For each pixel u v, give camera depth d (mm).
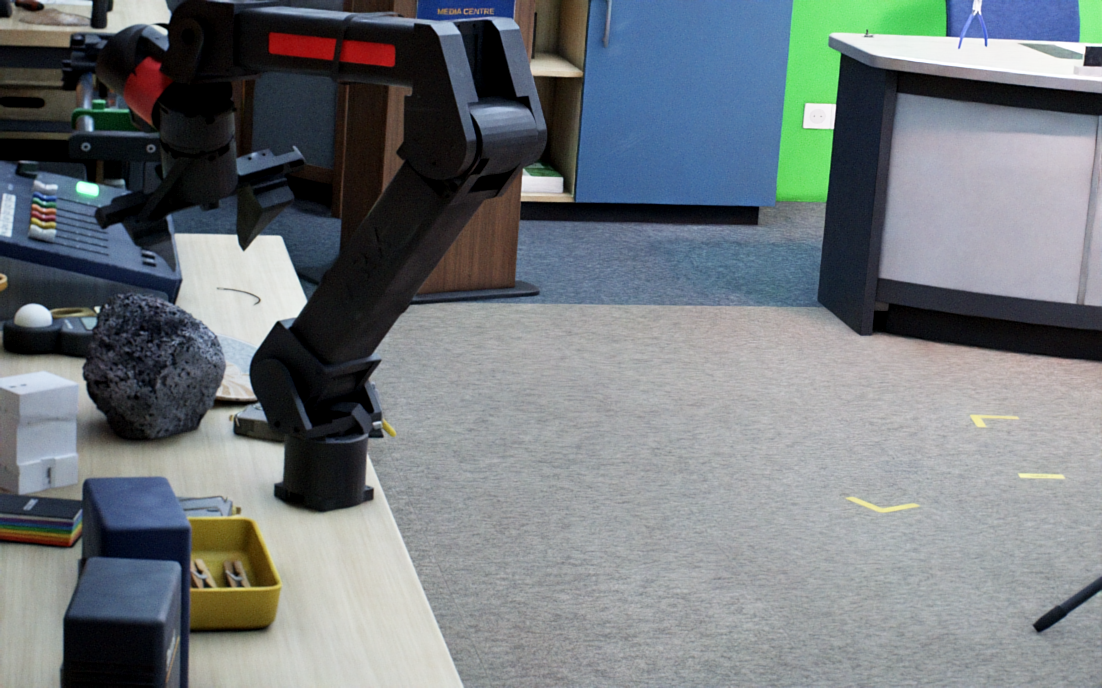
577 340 5867
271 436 2012
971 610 4177
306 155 7140
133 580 1268
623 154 7225
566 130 7360
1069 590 4311
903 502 4768
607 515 4561
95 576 1268
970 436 5269
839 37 6262
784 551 4426
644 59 7181
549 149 7594
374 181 6075
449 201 1732
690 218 7379
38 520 1711
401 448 4886
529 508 4568
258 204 1983
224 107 1880
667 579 4232
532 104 1762
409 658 1562
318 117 7094
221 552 1710
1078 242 5927
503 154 1731
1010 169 5937
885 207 6067
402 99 6022
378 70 1758
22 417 1807
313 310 1821
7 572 1652
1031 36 7388
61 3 5119
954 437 5253
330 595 1665
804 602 4163
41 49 4716
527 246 6891
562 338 5876
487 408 5223
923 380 5718
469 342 5772
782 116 7319
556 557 4304
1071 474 5031
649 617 4038
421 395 5285
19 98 6435
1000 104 5914
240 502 1848
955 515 4706
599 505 4617
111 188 2708
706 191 7310
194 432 2019
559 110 7471
